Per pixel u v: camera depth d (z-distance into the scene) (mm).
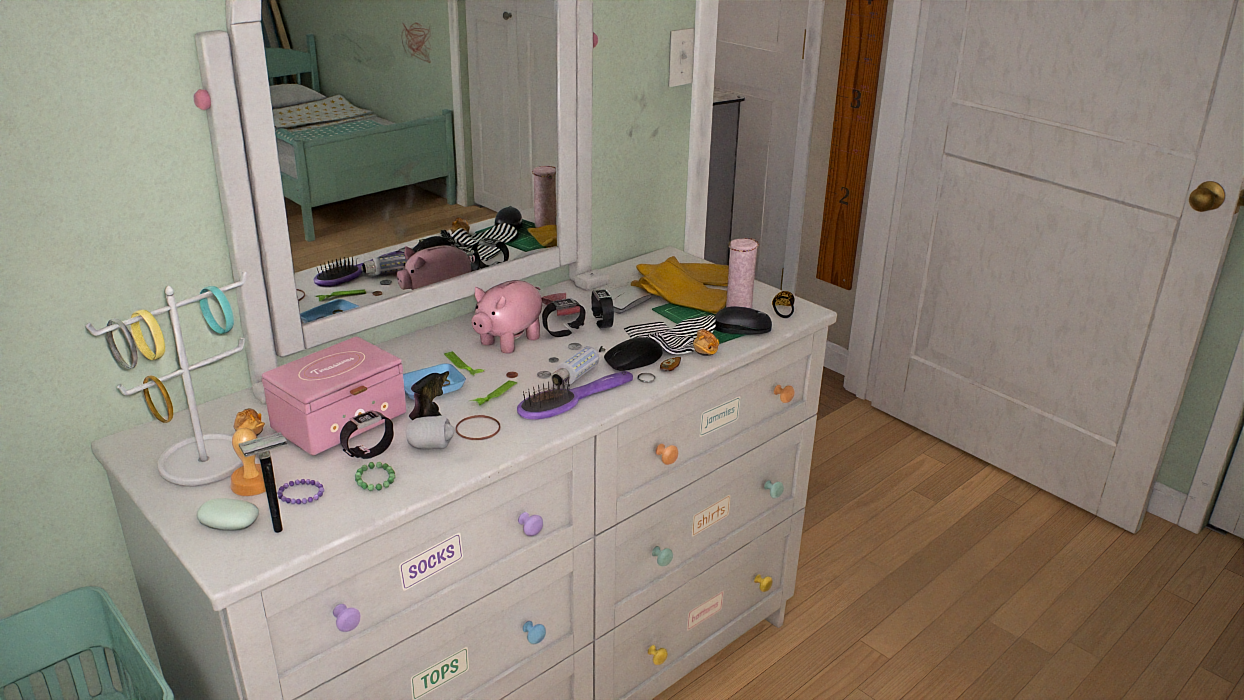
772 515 2018
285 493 1345
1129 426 2502
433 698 1511
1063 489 2702
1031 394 2699
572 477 1543
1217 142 2149
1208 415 2495
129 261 1418
